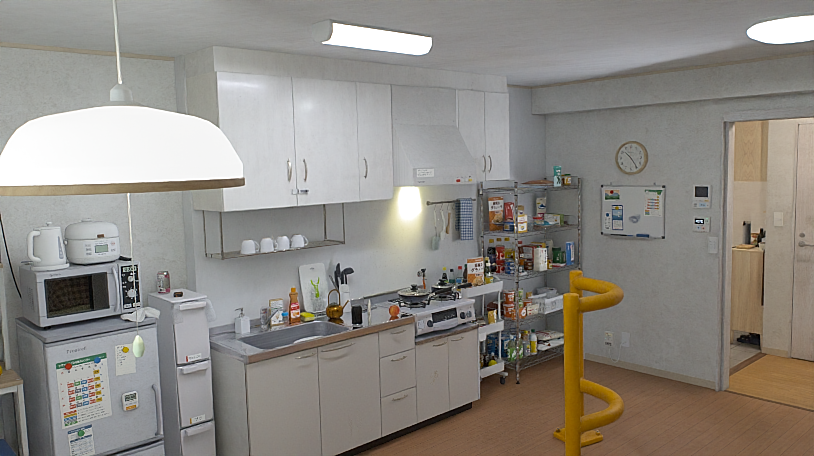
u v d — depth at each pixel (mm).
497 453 3992
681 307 5122
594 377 5321
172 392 3529
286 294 4178
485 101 4796
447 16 2859
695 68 4674
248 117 3523
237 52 3481
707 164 4879
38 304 2895
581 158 5665
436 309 4353
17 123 3225
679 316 5140
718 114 4789
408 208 4844
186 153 1107
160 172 1069
